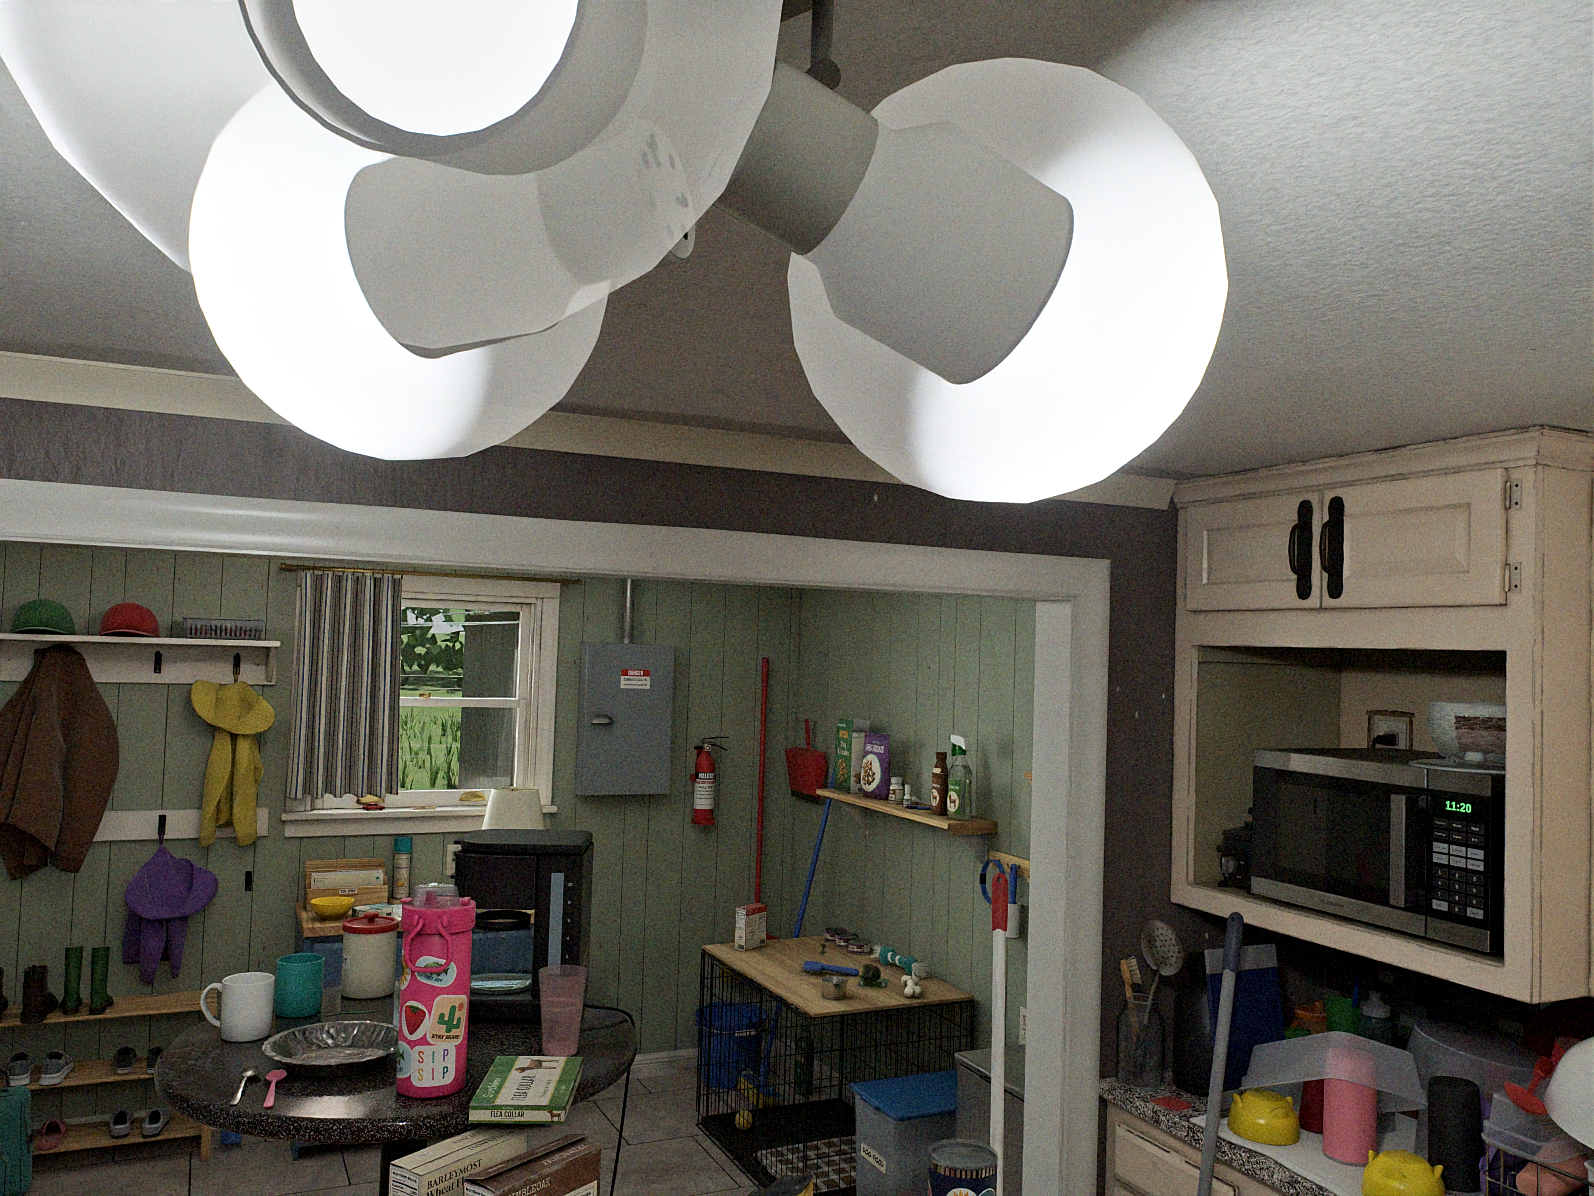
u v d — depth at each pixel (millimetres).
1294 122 882
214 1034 2155
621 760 5015
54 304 1492
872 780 4546
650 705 5072
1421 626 2144
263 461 1937
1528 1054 2270
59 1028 4266
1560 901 1971
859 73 828
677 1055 5183
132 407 1857
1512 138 896
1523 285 1237
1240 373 1653
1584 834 2000
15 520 1788
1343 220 1073
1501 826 2036
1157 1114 2409
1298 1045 2243
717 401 1956
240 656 4516
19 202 1134
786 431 2207
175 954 4322
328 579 4503
